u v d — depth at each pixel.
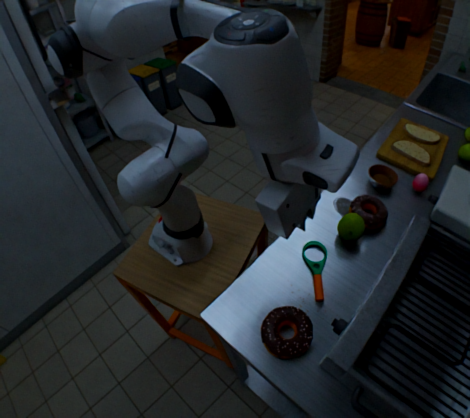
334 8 2.557
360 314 0.454
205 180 2.193
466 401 0.338
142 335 1.428
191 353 1.348
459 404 0.330
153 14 0.364
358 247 0.641
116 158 2.532
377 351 0.455
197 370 1.288
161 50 2.971
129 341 1.409
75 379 1.274
